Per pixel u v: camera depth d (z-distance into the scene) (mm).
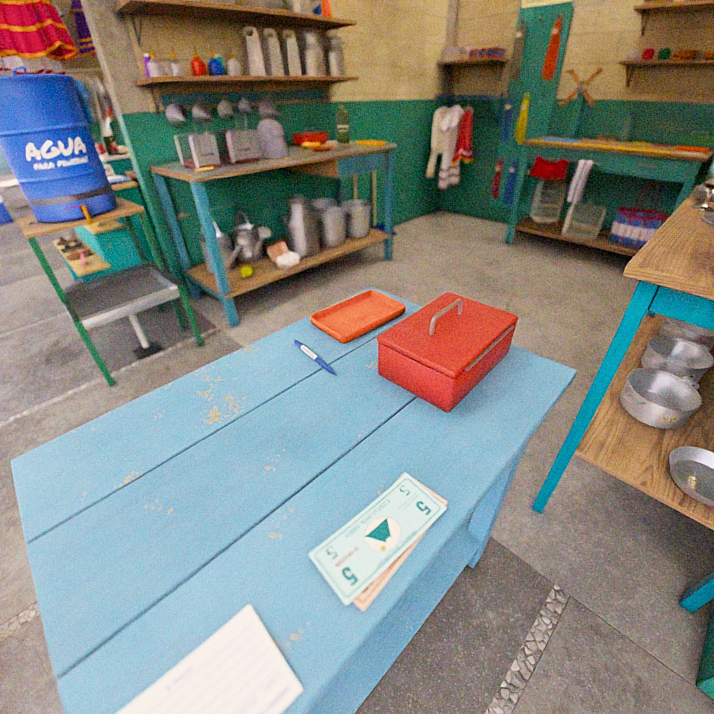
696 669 811
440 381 531
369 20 2633
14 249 3687
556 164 2664
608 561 1036
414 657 871
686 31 2253
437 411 558
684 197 2261
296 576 368
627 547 1066
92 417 1593
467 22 3188
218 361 680
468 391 582
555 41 2731
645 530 1106
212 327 2209
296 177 2771
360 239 2809
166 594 357
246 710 280
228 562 380
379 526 406
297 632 327
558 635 893
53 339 2153
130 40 1745
